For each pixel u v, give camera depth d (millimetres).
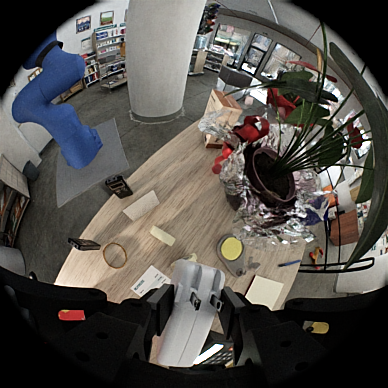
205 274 65
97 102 1762
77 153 293
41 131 838
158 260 259
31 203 773
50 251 705
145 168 341
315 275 1198
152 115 1571
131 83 1089
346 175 3051
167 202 317
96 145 364
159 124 1693
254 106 1047
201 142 417
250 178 244
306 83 76
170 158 368
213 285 68
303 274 1190
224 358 113
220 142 389
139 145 1485
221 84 2938
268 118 1055
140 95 1241
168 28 439
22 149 511
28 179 821
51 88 75
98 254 228
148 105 1397
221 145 404
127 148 1437
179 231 295
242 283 266
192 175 360
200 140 420
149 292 56
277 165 217
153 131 1618
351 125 69
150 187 323
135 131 1568
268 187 235
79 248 153
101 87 1902
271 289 258
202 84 2650
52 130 164
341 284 870
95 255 225
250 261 221
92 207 1083
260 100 951
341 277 997
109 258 233
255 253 305
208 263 276
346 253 1567
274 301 241
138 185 318
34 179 871
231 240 298
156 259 259
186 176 355
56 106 142
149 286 228
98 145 382
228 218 331
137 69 881
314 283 1132
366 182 74
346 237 1109
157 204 308
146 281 232
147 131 1601
